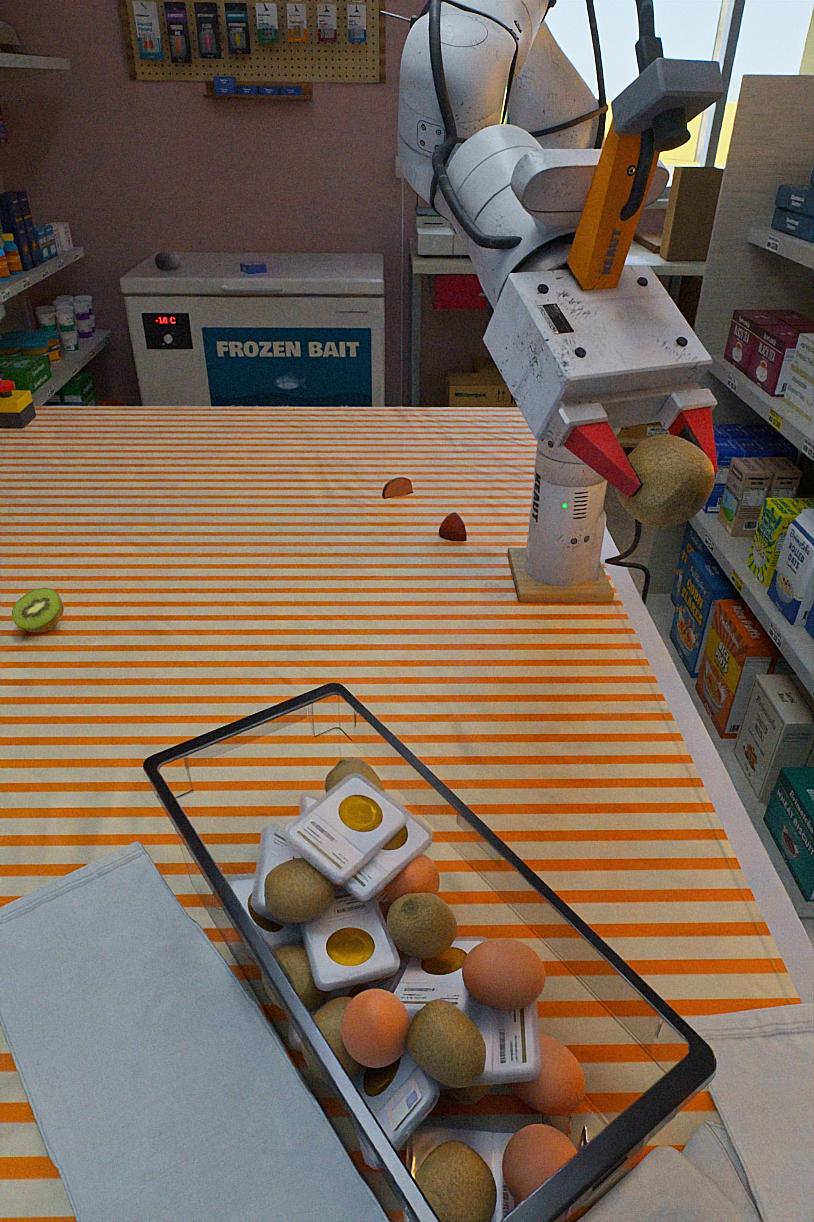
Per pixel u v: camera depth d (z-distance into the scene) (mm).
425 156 545
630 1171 503
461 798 765
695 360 437
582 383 414
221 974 604
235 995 587
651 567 2414
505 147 479
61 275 3422
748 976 614
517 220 457
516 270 501
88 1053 558
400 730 845
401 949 565
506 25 527
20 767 793
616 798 767
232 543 1185
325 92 3096
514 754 816
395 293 3497
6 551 1158
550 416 431
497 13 532
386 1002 489
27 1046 562
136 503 1295
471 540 1201
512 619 1023
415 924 552
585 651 967
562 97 754
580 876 691
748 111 1788
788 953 634
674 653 2199
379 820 604
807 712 1647
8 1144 512
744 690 1832
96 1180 493
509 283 439
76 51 3005
